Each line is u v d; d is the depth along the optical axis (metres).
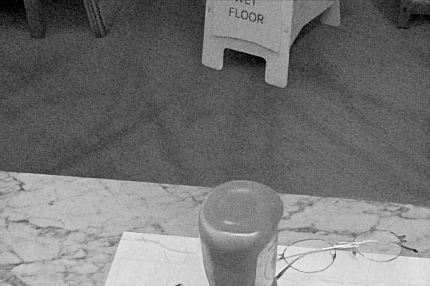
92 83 2.409
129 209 0.838
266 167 2.134
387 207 0.840
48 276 0.773
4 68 2.472
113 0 2.653
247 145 2.198
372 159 2.158
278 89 2.383
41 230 0.816
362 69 2.459
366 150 2.184
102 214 0.833
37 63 2.489
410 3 2.564
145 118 2.285
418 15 2.693
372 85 2.400
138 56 2.511
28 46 2.560
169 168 2.131
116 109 2.316
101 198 0.850
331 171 2.123
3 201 0.847
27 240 0.807
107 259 0.788
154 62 2.487
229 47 2.396
